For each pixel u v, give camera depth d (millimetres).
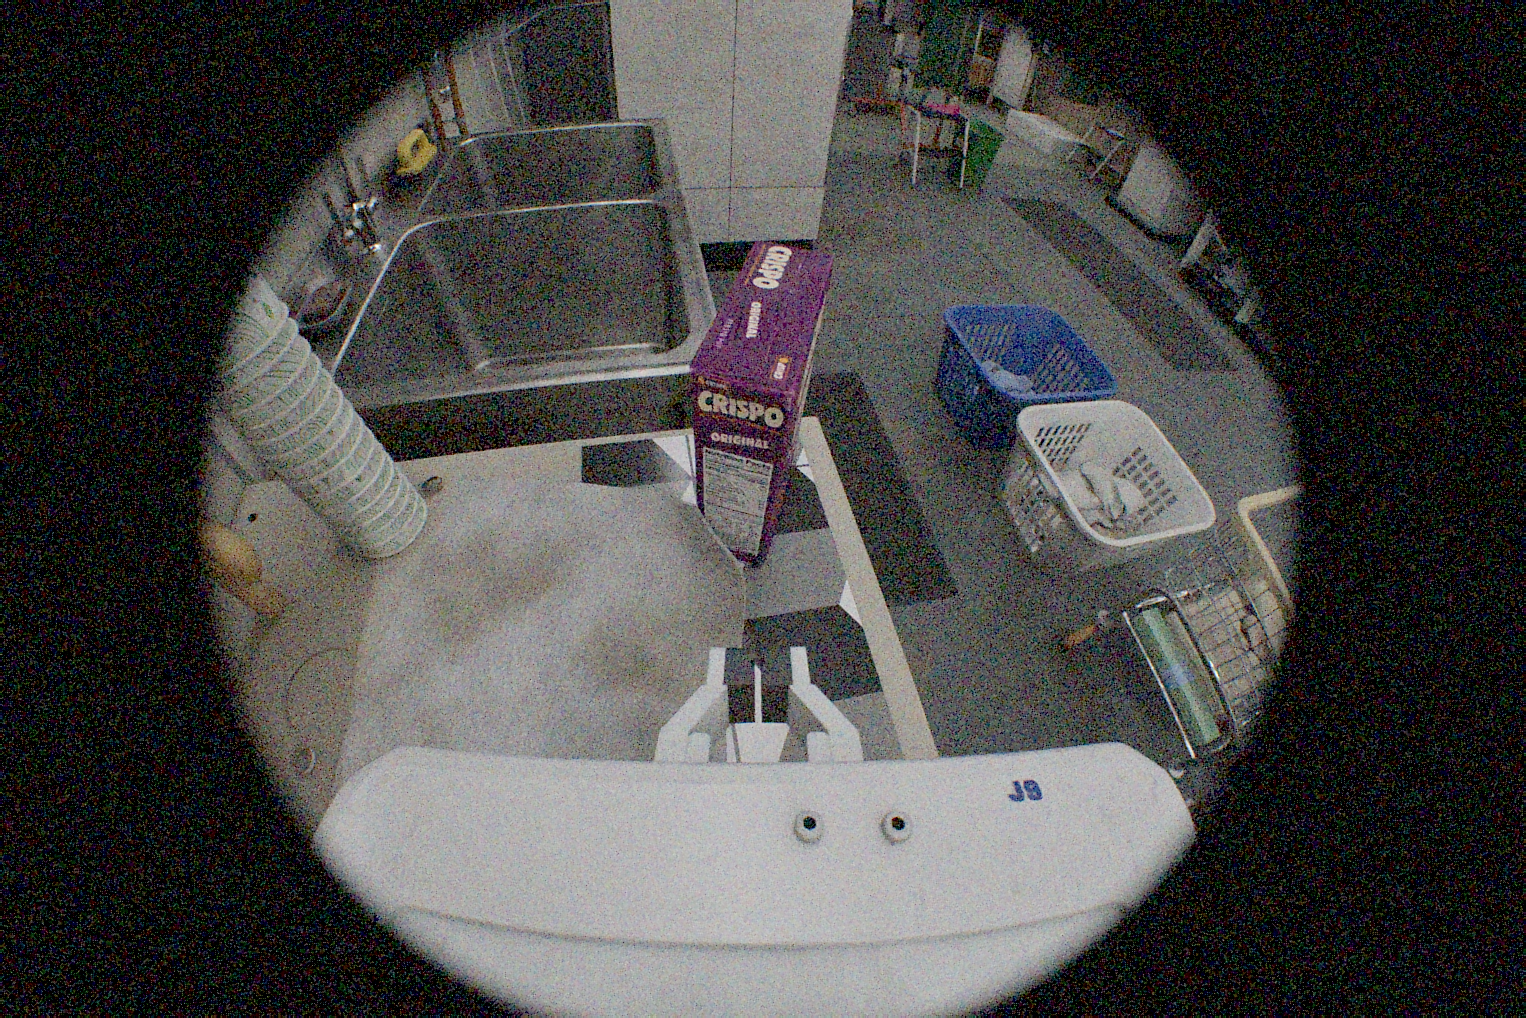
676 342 851
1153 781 96
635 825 95
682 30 1478
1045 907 77
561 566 425
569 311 952
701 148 1841
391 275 685
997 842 89
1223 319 2574
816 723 129
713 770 107
